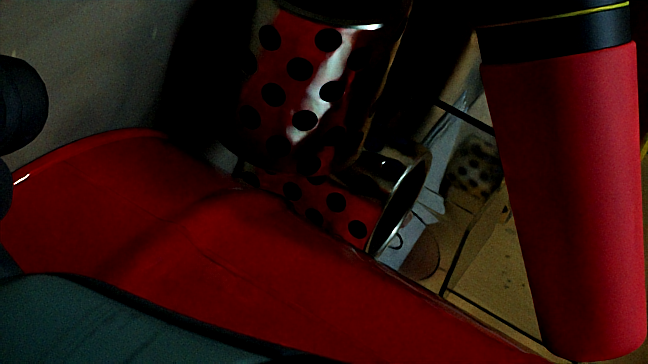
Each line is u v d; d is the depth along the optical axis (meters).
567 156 0.286
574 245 0.293
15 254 0.253
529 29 0.281
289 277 0.272
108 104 0.299
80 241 0.260
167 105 0.333
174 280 0.257
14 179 0.269
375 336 0.262
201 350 0.052
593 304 0.296
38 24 0.248
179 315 0.056
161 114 0.332
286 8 0.299
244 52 0.315
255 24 0.308
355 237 0.403
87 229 0.264
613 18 0.283
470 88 0.762
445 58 0.642
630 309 0.299
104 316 0.053
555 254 0.296
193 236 0.270
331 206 0.402
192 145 0.367
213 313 0.252
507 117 0.294
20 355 0.050
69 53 0.267
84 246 0.259
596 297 0.296
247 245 0.278
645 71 0.402
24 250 0.254
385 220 0.444
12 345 0.051
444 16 0.586
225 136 0.336
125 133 0.309
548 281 0.301
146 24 0.294
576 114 0.283
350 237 0.404
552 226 0.294
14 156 0.269
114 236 0.264
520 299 0.879
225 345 0.053
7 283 0.056
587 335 0.299
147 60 0.305
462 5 0.610
